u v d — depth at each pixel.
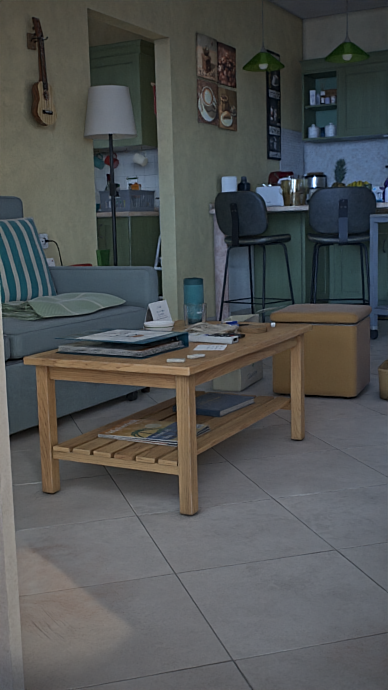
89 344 2.475
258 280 6.994
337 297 7.289
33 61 4.412
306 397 3.739
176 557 1.982
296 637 1.585
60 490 2.512
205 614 1.689
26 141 4.391
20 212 4.069
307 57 7.736
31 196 4.446
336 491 2.432
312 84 7.639
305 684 1.423
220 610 1.705
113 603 1.749
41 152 4.503
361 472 2.608
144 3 5.336
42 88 4.361
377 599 1.734
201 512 2.287
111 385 3.571
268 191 6.745
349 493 2.411
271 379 4.191
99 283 3.957
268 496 2.405
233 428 2.600
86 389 3.409
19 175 4.354
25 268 3.835
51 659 1.529
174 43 5.689
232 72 6.444
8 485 1.316
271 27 7.099
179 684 1.434
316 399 3.692
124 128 4.535
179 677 1.456
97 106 4.519
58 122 4.620
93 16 5.004
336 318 3.627
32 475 2.673
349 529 2.131
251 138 6.844
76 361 2.324
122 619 1.677
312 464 2.708
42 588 1.833
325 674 1.453
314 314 3.667
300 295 6.830
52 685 1.442
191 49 5.900
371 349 5.067
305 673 1.458
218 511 2.291
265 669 1.475
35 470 2.727
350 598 1.742
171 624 1.650
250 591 1.789
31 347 3.092
